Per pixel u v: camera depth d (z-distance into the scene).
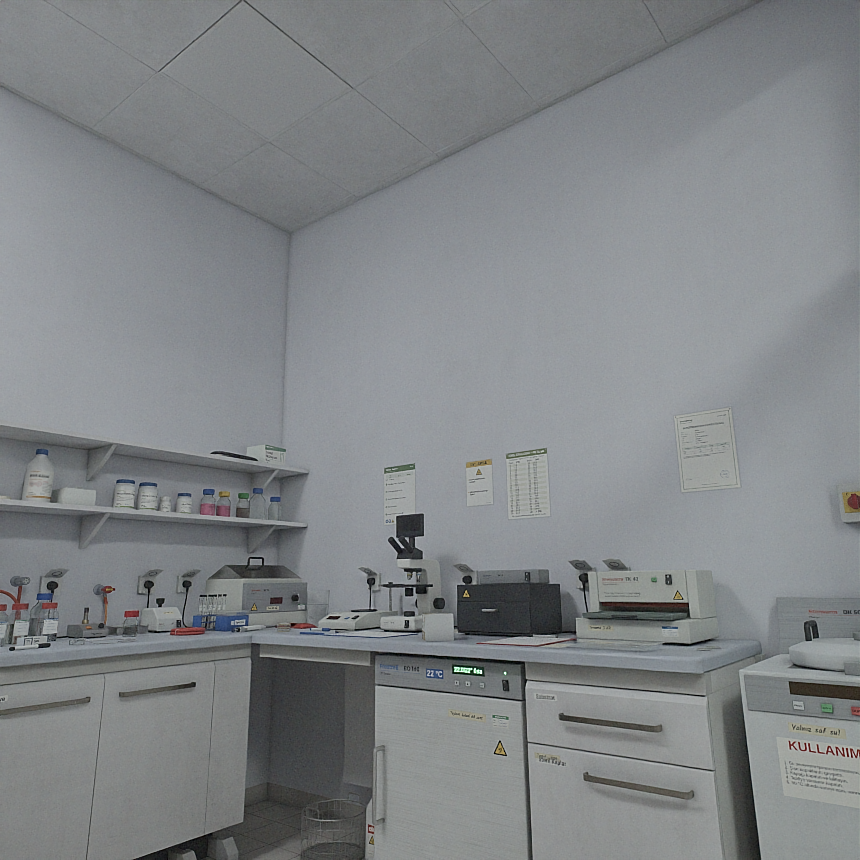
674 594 2.219
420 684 2.326
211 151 3.481
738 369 2.440
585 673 1.966
